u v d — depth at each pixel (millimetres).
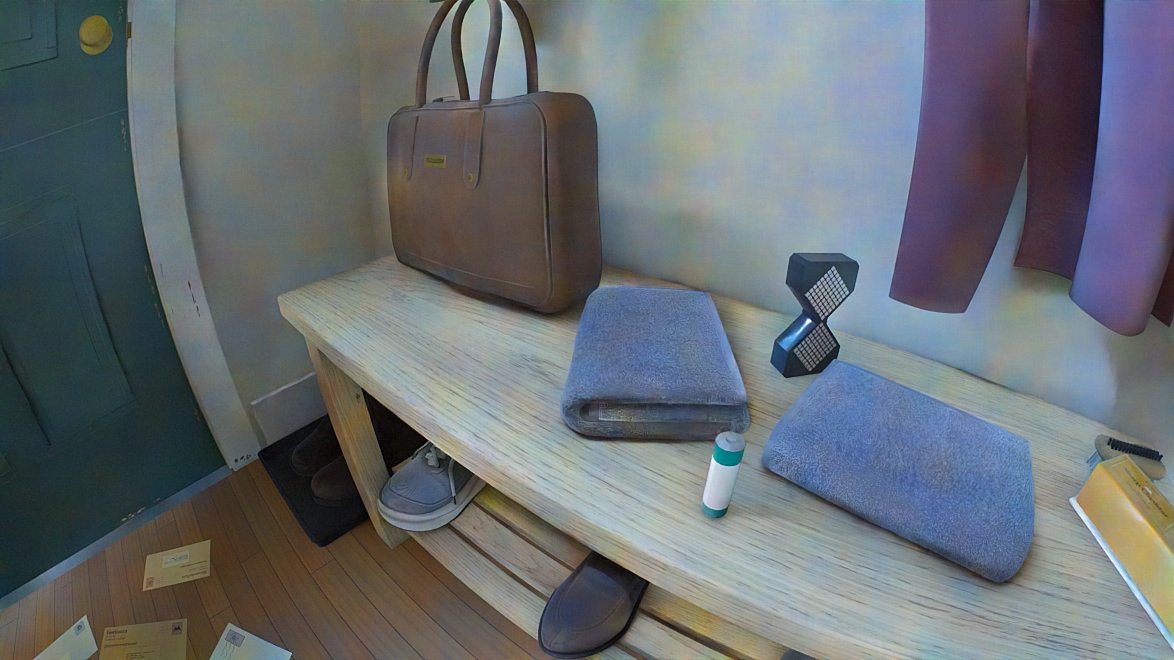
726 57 410
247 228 720
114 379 523
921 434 223
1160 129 101
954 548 168
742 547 209
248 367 796
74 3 240
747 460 267
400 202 490
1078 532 166
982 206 253
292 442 885
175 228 573
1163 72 87
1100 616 110
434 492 588
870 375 280
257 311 788
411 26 660
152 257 556
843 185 395
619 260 595
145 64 402
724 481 213
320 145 798
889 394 258
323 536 653
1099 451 203
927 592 167
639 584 490
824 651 166
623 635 461
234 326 749
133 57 375
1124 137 130
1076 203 230
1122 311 154
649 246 560
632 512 232
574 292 432
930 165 251
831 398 256
